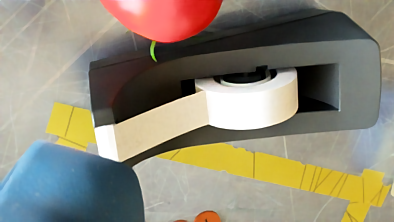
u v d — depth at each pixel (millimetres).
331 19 294
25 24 281
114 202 79
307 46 274
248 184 356
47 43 287
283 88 266
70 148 84
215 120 274
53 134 305
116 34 297
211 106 272
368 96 281
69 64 295
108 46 298
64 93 299
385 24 345
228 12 311
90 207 75
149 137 258
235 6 311
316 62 277
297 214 376
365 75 277
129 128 249
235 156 345
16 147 301
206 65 277
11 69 286
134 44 301
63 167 78
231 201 356
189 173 340
